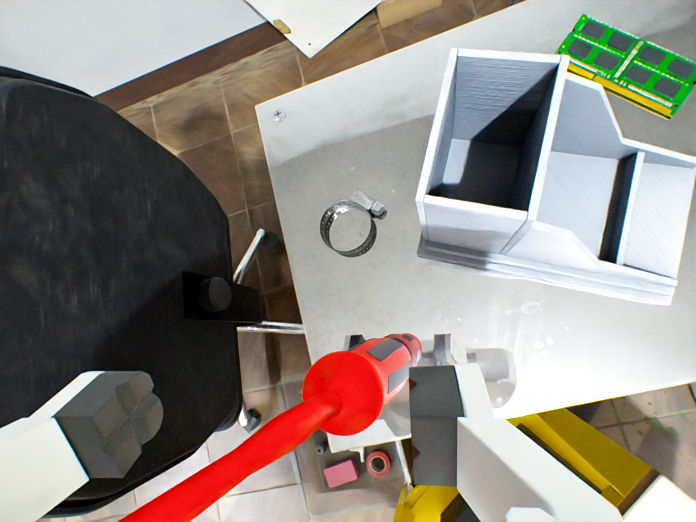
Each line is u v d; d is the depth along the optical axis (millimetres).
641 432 942
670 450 925
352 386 101
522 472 53
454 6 1185
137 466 383
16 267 288
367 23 1247
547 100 139
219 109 1336
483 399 68
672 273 173
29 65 1167
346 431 104
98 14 1067
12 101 303
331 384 97
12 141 298
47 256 315
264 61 1318
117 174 413
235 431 1181
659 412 939
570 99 148
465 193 198
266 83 1305
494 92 155
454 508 833
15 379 276
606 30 202
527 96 153
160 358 443
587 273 181
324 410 82
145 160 467
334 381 99
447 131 167
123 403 86
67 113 356
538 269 186
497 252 187
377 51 1226
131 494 1235
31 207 307
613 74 198
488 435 61
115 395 82
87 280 353
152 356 430
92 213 370
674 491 294
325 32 1191
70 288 333
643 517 297
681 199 176
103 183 390
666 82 191
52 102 341
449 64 139
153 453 409
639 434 943
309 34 1186
